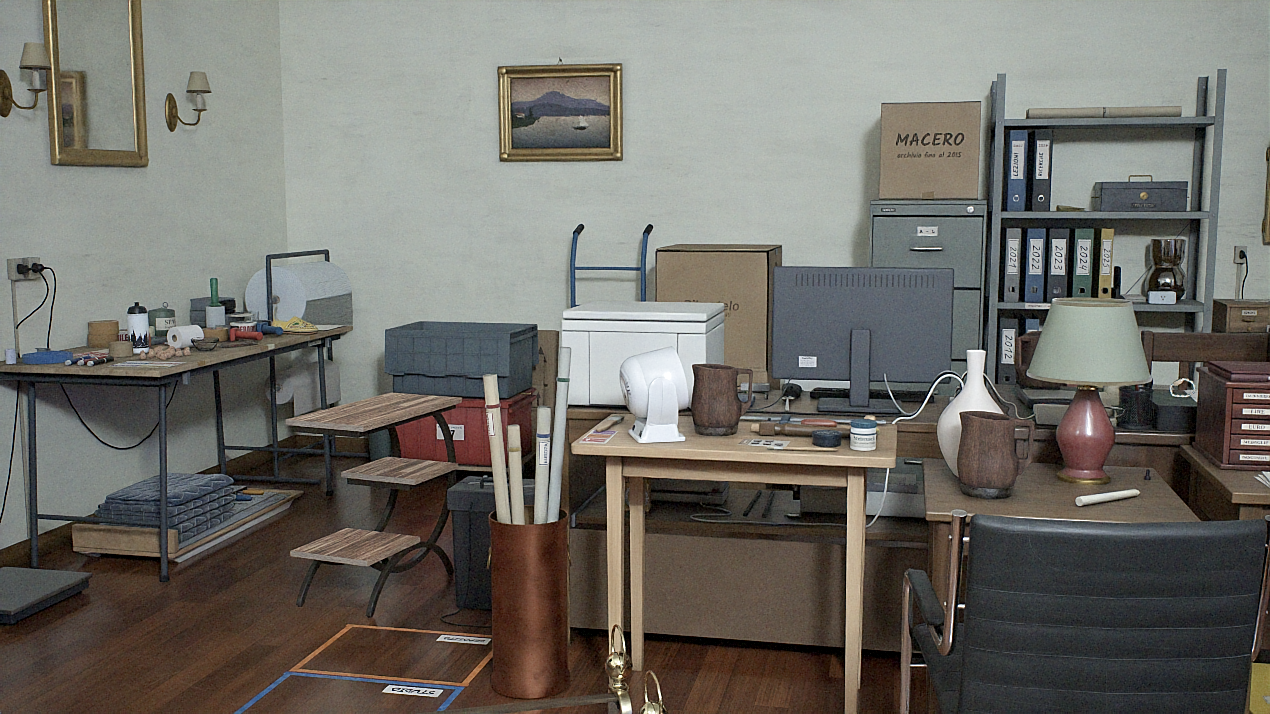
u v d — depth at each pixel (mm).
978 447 2711
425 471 4297
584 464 3838
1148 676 1980
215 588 4282
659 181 6010
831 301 3578
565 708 3276
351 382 6491
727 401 3209
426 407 4223
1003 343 5421
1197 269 5488
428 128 6227
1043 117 5324
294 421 3985
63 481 4787
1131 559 1927
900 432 3439
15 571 4271
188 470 5626
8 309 4468
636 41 5950
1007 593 1976
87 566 4538
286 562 4585
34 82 4361
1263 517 2552
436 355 5619
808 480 3093
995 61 5614
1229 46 5401
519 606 3304
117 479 5117
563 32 6020
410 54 6199
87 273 4895
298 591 4249
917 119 5121
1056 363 2803
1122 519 2547
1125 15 5474
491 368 5561
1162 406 3063
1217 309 5327
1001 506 2654
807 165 5850
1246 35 5381
